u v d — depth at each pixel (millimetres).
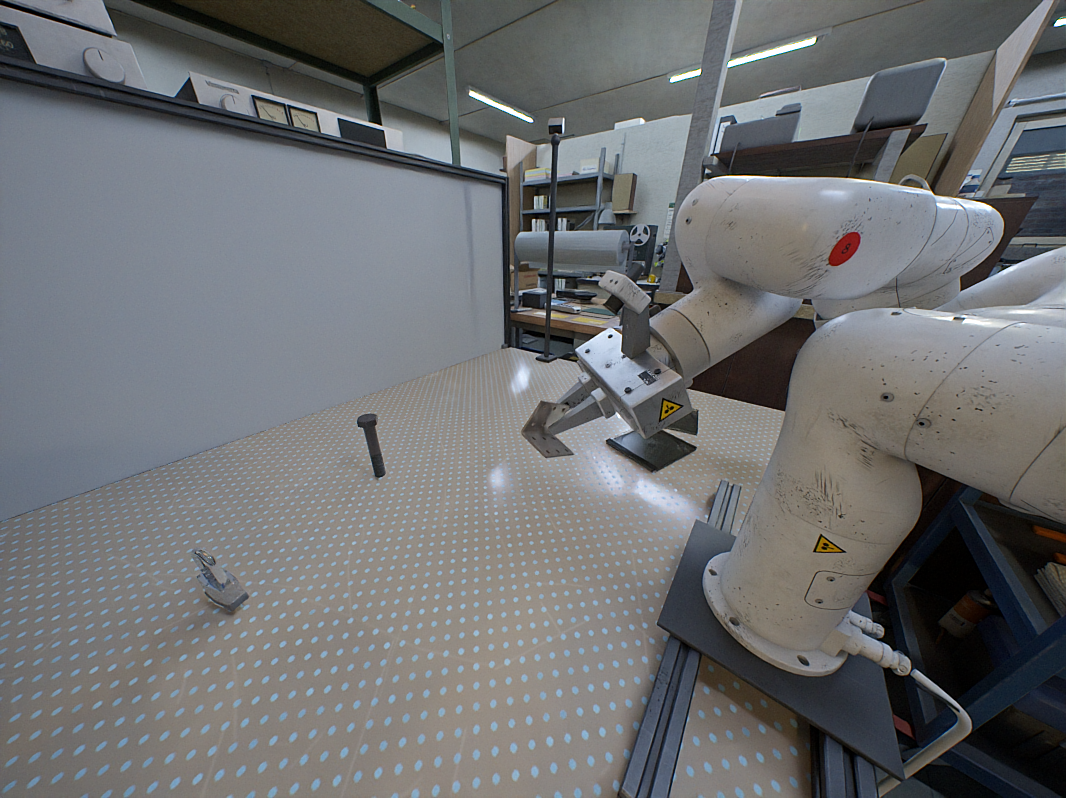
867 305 379
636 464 636
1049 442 153
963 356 180
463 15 2542
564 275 3657
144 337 560
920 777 758
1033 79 3098
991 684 606
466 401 883
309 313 746
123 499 542
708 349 300
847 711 274
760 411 842
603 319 1475
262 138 606
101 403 543
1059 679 646
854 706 277
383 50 982
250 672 326
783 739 285
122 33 2613
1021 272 326
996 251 1678
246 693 311
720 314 294
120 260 518
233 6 808
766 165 1106
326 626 365
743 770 268
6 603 388
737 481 593
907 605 955
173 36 2799
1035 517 803
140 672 326
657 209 3140
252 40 911
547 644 350
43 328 481
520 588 406
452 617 374
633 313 300
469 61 3181
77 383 518
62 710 300
